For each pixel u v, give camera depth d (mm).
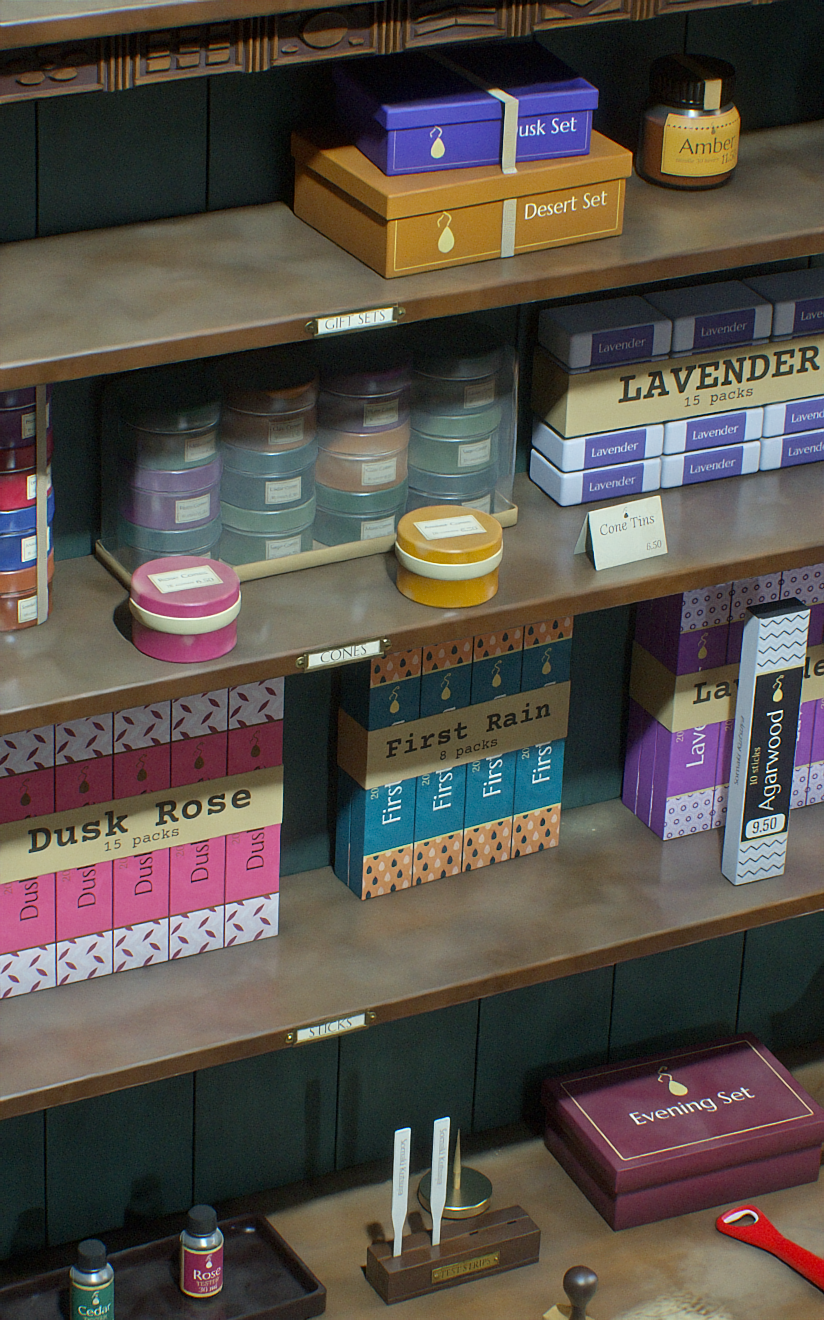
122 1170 3006
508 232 2584
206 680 2589
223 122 2625
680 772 2988
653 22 2755
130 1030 2749
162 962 2830
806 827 3040
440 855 2939
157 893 2799
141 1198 3028
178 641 2583
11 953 2763
